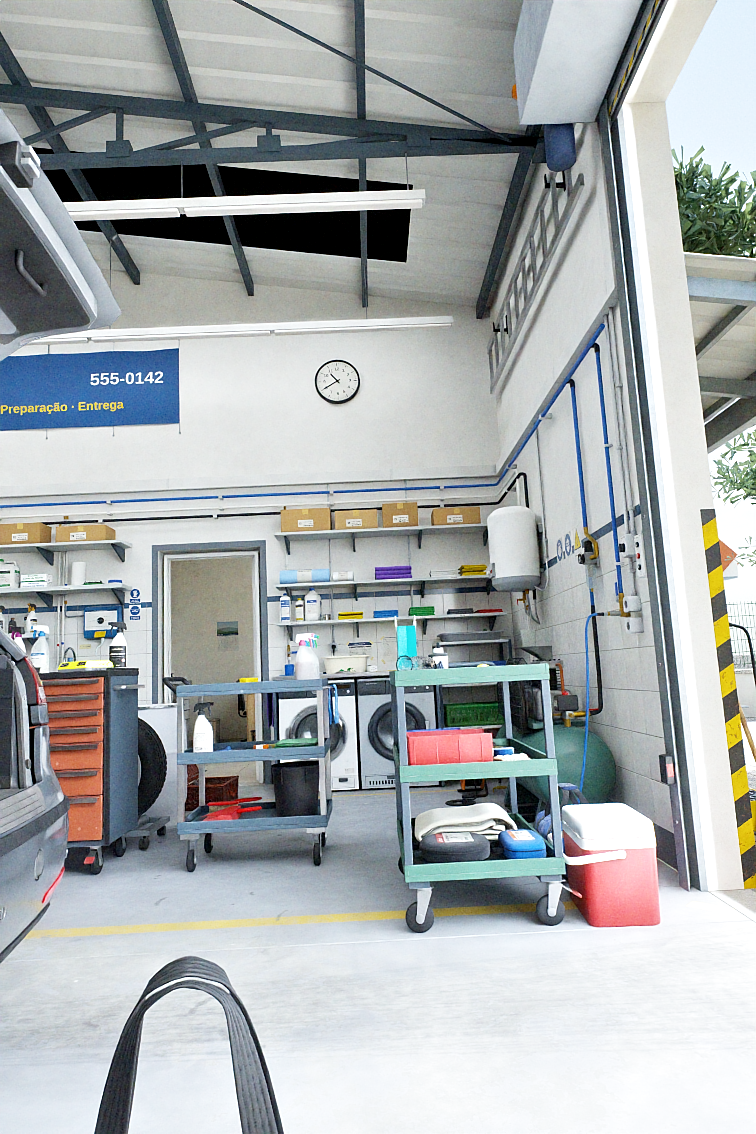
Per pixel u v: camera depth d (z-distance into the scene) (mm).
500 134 4442
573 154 3424
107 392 6582
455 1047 1718
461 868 2463
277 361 6664
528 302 4856
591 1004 1901
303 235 5937
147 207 4338
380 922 2602
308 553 6398
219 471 6501
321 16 3922
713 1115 1417
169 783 4468
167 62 4370
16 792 1685
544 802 3680
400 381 6648
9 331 1904
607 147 3278
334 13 3899
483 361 6686
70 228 1689
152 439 6539
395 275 6390
